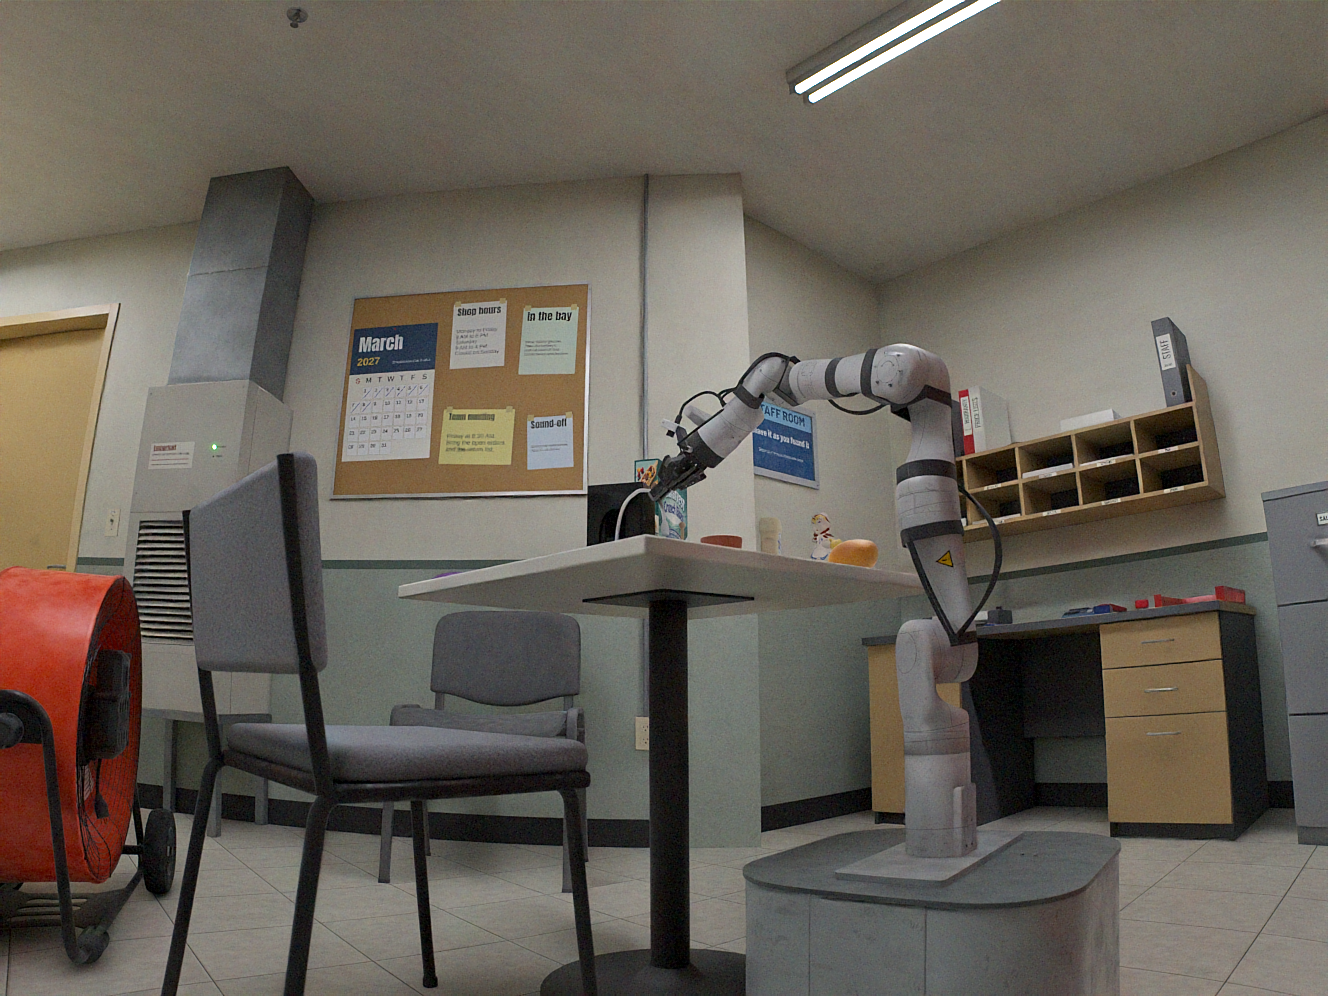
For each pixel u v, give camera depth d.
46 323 3.425
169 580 2.687
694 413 1.563
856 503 3.775
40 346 3.517
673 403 3.098
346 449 3.124
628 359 3.152
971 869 0.974
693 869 2.366
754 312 3.534
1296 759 1.998
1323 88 2.543
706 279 3.215
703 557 1.088
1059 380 3.438
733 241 3.249
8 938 1.316
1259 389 2.781
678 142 3.123
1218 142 2.902
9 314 3.439
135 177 3.094
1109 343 3.281
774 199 3.516
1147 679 2.392
